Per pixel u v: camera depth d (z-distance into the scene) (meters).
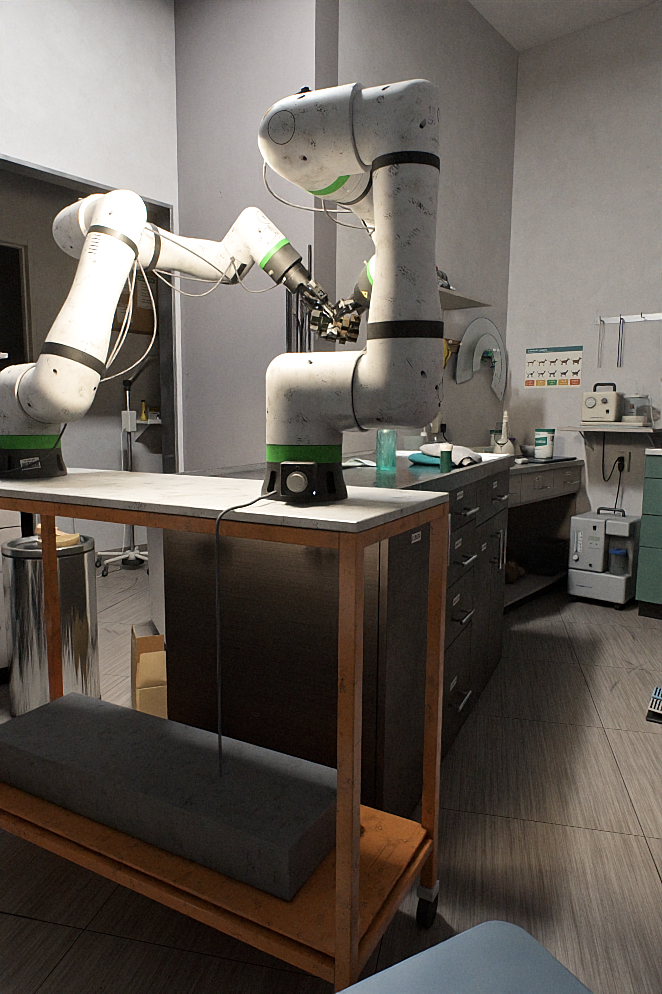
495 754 2.060
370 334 1.041
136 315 4.677
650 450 3.330
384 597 1.452
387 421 1.059
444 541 1.252
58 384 1.310
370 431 3.218
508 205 4.106
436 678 1.285
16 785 1.459
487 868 1.540
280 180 2.877
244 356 3.128
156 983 1.220
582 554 3.678
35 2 2.717
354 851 0.977
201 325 3.308
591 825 1.706
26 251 4.079
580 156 3.849
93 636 2.322
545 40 3.896
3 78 2.649
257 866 1.152
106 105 2.994
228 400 3.231
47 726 1.540
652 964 1.274
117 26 3.000
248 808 1.227
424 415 1.044
